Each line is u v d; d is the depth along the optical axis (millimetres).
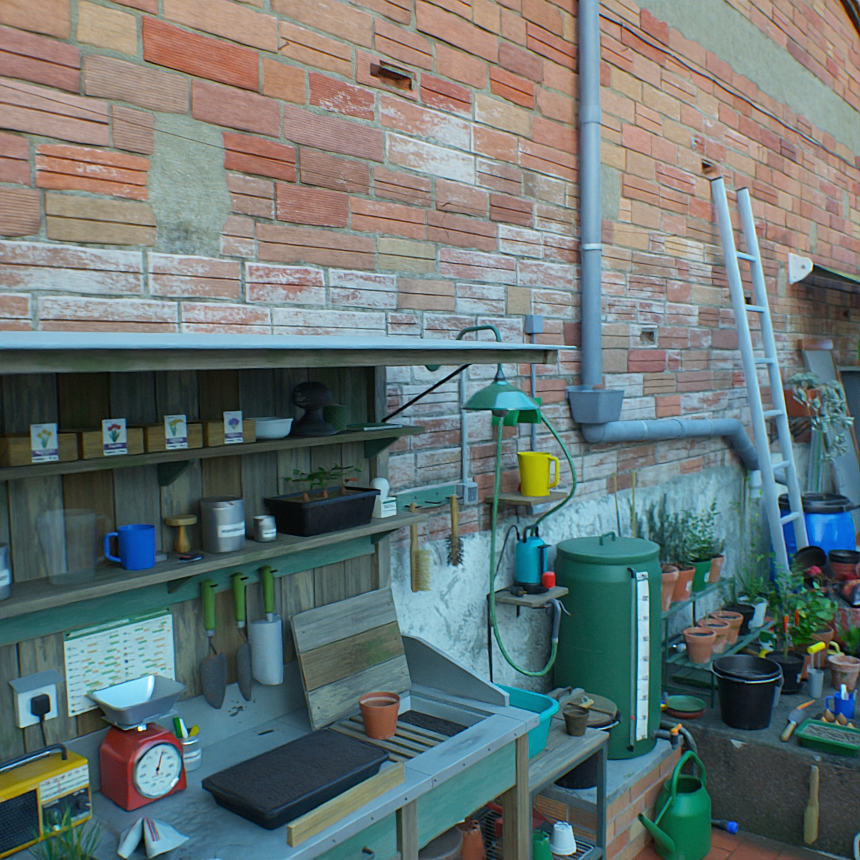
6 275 1858
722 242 4714
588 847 2977
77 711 1976
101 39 2002
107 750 1973
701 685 3964
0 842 1712
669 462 4465
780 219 5632
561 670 3426
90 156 1997
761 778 3386
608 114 3845
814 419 5703
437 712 2567
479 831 2873
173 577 1954
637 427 3934
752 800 3416
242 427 2122
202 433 2061
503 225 3257
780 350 5726
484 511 3237
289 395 2432
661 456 4373
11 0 1836
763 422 4652
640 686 3315
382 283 2763
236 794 1878
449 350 1970
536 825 3093
